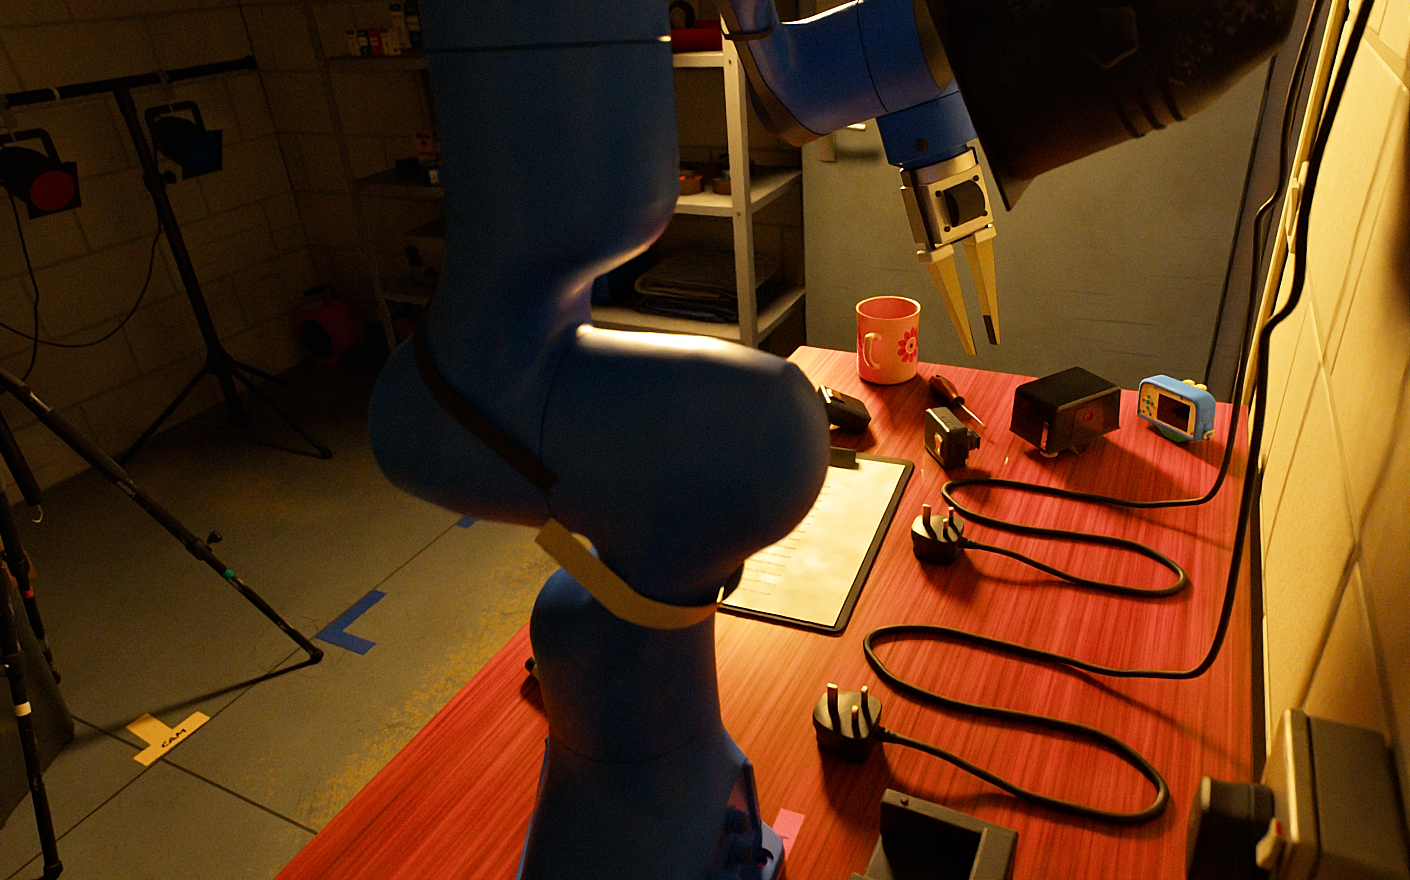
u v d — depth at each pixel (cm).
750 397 42.5
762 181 251.8
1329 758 41.3
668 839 54.3
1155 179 211.0
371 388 355.0
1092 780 67.5
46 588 250.9
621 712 51.9
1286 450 86.7
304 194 362.5
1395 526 47.0
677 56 218.3
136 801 184.2
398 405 47.0
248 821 178.2
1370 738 42.1
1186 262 216.3
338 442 316.9
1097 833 63.6
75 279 297.2
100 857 173.1
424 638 223.4
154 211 316.4
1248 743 69.6
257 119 345.4
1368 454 55.1
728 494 42.4
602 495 44.0
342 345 365.1
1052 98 51.3
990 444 111.6
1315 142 52.1
